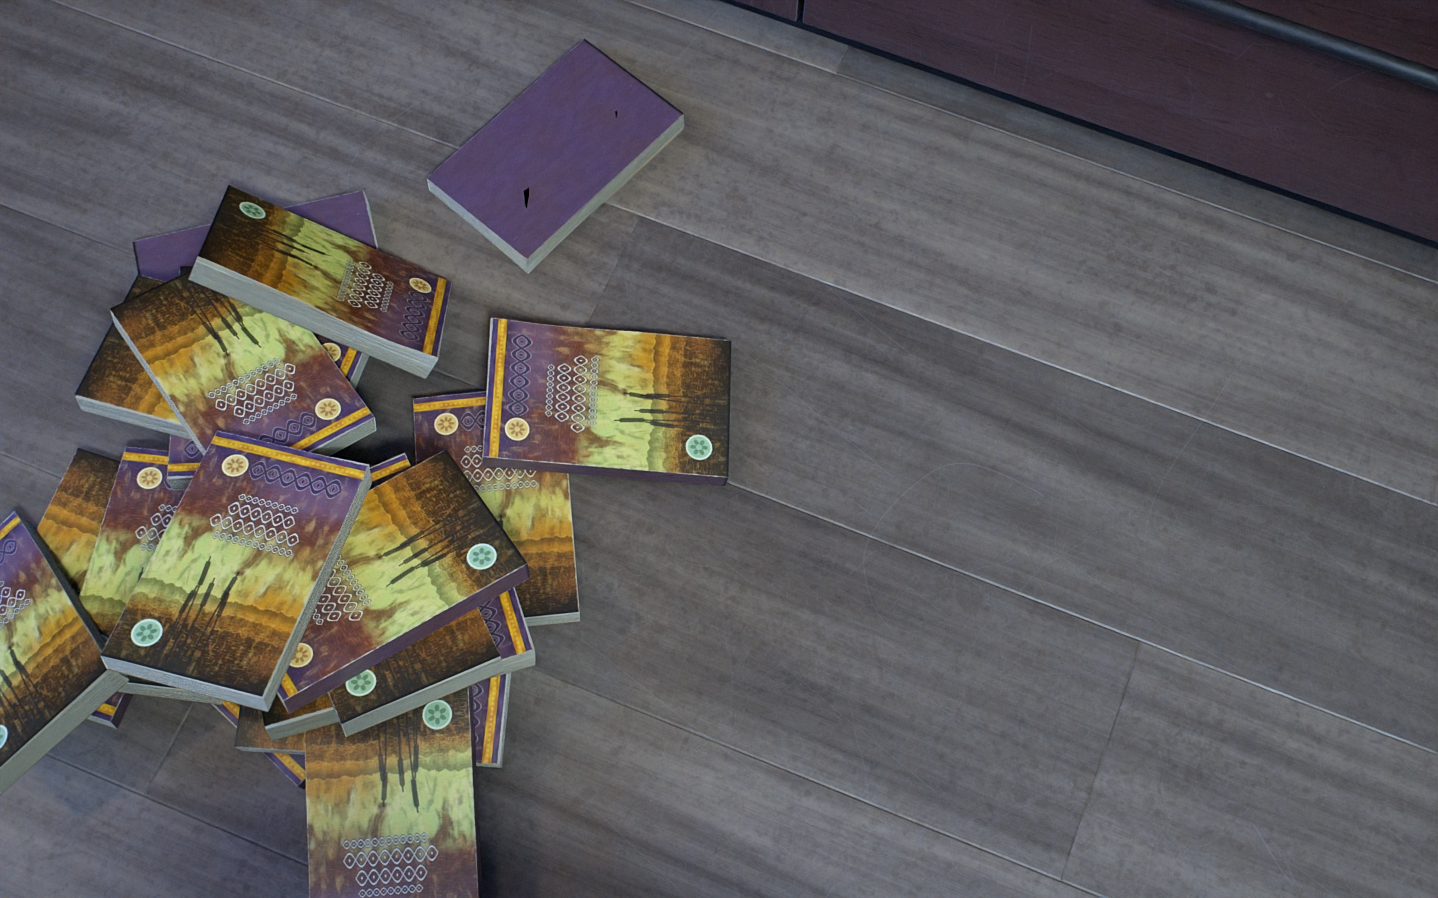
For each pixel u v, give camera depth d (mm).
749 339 1437
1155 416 1418
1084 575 1366
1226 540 1379
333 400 1314
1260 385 1430
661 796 1295
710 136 1510
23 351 1421
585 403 1374
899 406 1417
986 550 1372
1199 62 1306
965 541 1375
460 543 1248
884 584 1360
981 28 1365
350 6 1553
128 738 1304
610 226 1475
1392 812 1301
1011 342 1441
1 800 1285
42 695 1229
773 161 1501
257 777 1295
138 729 1307
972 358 1435
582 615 1346
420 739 1243
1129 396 1424
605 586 1355
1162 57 1317
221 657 1177
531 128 1487
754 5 1446
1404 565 1374
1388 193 1349
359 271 1386
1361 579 1369
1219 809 1299
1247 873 1282
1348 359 1441
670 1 1562
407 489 1272
